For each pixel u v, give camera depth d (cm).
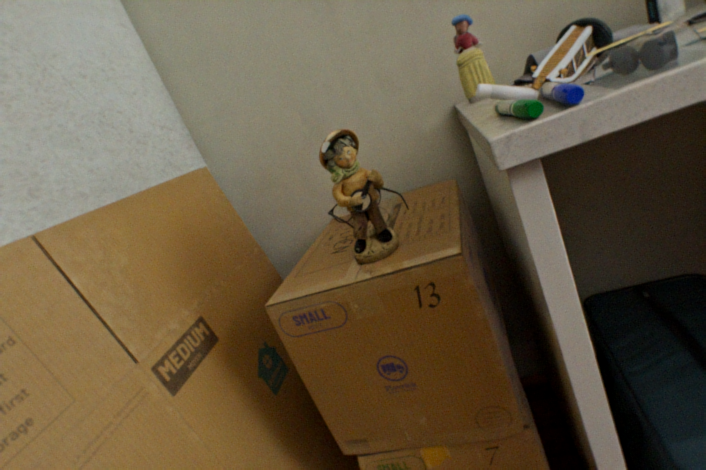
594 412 50.7
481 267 70.8
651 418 62.3
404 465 67.7
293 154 99.5
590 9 78.2
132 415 55.7
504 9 80.7
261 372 82.6
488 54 84.1
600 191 90.0
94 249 61.6
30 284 51.5
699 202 87.2
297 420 86.0
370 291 55.9
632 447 73.9
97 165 72.9
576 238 94.7
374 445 67.2
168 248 75.0
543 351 84.9
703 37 41.3
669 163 85.5
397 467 68.1
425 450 65.8
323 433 92.0
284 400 85.1
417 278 53.5
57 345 51.2
